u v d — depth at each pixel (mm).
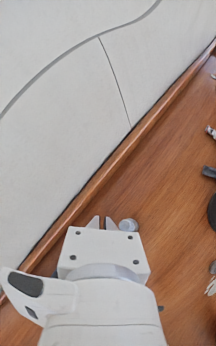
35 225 292
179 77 361
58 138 218
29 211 257
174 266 278
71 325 61
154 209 322
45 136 199
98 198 358
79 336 53
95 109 236
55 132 208
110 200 351
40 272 340
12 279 90
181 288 256
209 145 327
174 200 317
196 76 389
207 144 329
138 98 299
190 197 310
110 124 286
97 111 242
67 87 177
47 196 272
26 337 283
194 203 304
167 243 296
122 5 121
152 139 366
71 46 133
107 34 152
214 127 335
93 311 73
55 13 90
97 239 179
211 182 305
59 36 111
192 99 370
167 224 307
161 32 200
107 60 189
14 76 114
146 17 157
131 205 336
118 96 255
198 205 301
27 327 290
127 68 226
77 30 117
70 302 80
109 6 113
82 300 84
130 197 342
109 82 221
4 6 74
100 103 236
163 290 266
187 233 291
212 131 320
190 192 313
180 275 268
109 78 215
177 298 248
